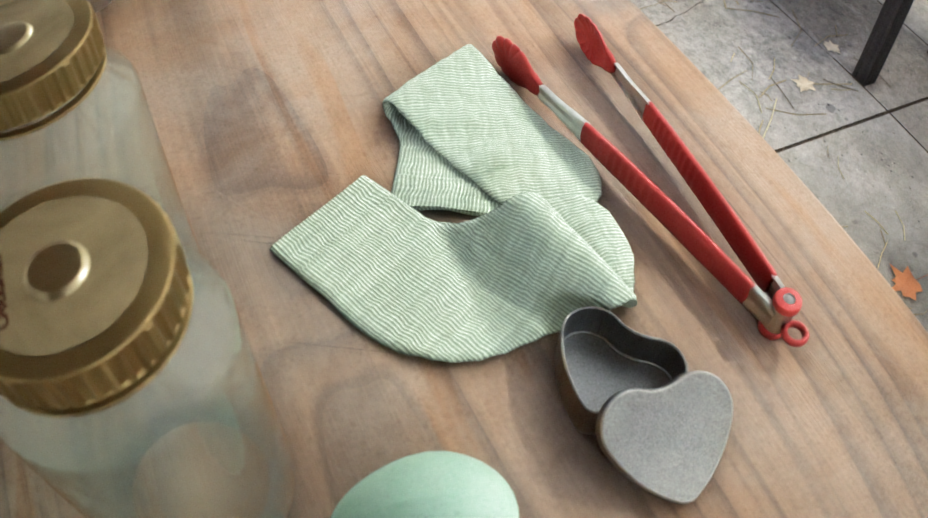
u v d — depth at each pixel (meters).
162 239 0.221
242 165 0.474
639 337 0.385
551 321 0.408
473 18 0.568
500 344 0.400
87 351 0.198
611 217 0.451
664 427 0.353
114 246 0.218
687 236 0.432
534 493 0.358
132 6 0.574
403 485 0.300
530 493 0.358
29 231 0.221
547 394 0.389
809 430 0.379
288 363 0.394
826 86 1.877
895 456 0.370
